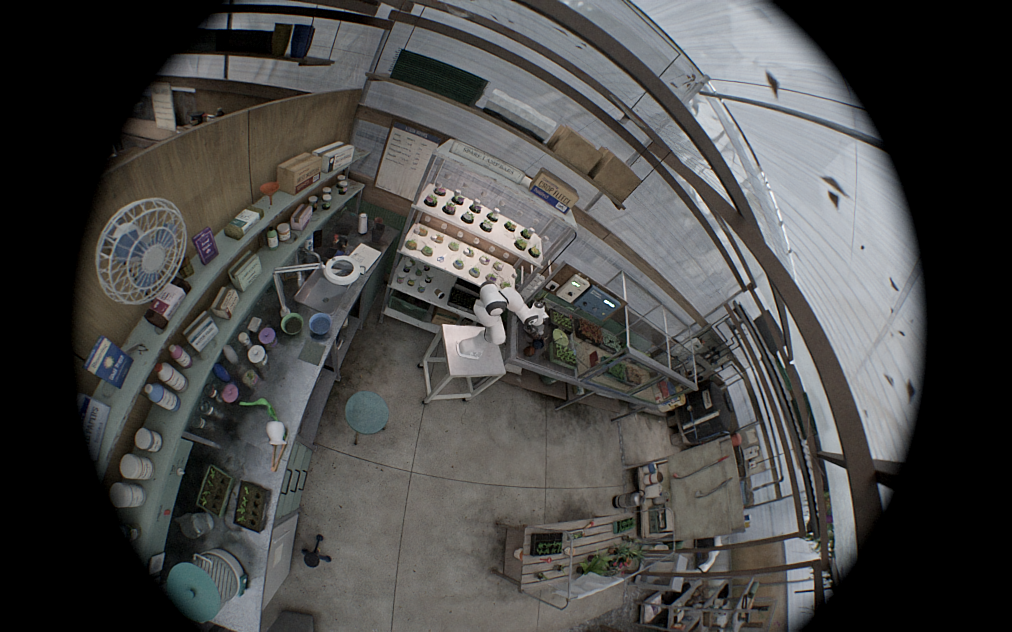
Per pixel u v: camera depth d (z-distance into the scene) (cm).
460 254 208.6
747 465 290.9
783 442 130.2
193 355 57.5
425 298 218.7
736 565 202.1
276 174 86.9
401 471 184.1
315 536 116.5
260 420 87.0
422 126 138.5
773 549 160.8
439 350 269.8
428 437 213.3
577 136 112.5
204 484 49.9
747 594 95.8
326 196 131.8
